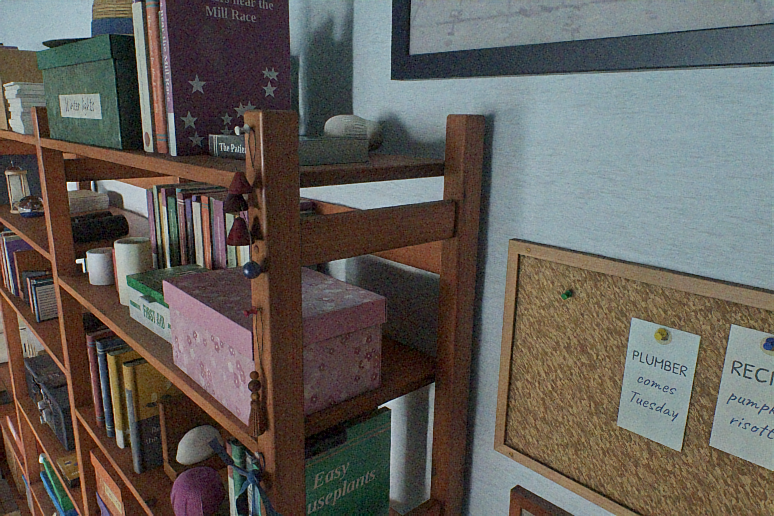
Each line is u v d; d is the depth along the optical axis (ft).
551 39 2.040
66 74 3.187
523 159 2.295
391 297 3.034
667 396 1.969
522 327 2.393
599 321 2.127
